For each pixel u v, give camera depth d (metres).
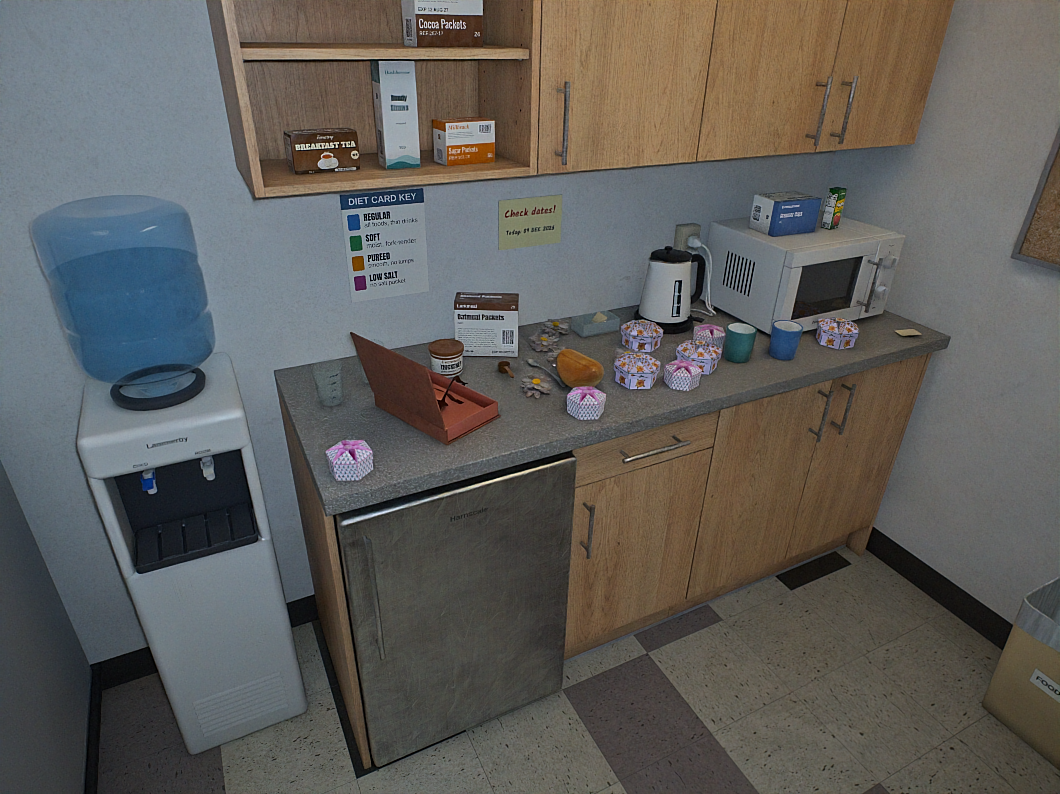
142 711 1.910
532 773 1.778
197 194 1.522
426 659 1.635
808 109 1.796
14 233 1.402
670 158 1.668
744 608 2.294
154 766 1.772
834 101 1.825
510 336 1.836
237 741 1.838
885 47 1.822
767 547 2.199
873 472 2.295
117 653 1.947
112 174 1.433
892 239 2.031
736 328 1.891
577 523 1.725
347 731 1.870
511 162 1.556
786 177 2.299
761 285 2.000
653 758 1.821
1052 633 1.729
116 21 1.326
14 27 1.263
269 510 1.965
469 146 1.503
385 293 1.827
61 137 1.367
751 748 1.852
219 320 1.665
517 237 1.933
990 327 2.003
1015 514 2.049
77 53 1.321
